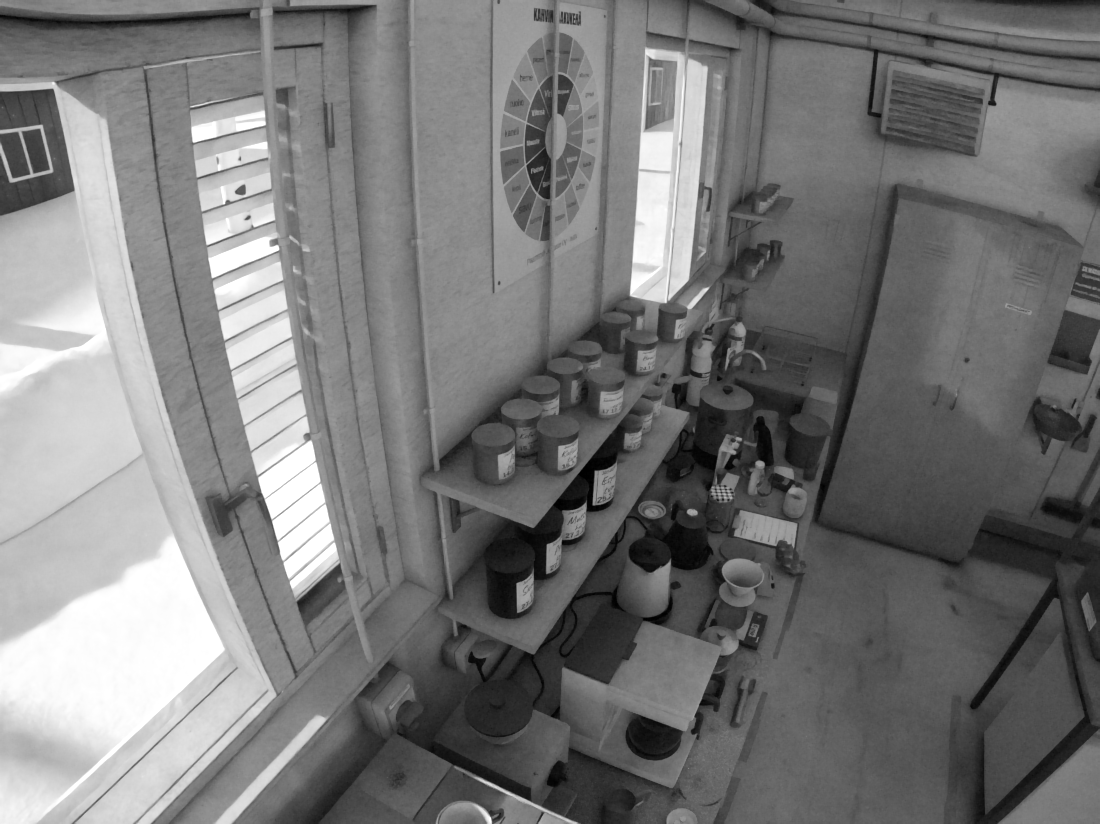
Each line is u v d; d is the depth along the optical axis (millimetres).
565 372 1241
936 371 2823
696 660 1308
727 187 2695
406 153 836
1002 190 2644
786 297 3488
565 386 1255
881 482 3221
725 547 2082
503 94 993
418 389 1018
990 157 2603
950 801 2038
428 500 1129
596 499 1487
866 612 2977
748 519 2210
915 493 3149
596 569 2007
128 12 426
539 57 1055
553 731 1170
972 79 2223
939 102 2327
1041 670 1944
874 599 3050
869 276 3206
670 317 1520
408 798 932
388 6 707
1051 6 2176
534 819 912
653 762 1383
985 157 2616
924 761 2214
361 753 1109
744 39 2381
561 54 1119
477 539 1344
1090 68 2208
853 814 2053
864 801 2095
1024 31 2263
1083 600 1753
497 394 1264
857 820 2028
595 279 1566
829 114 2913
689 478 2420
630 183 1615
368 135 788
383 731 1068
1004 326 2557
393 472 1078
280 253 671
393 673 1083
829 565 3280
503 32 937
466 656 1304
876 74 2697
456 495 1059
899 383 2945
